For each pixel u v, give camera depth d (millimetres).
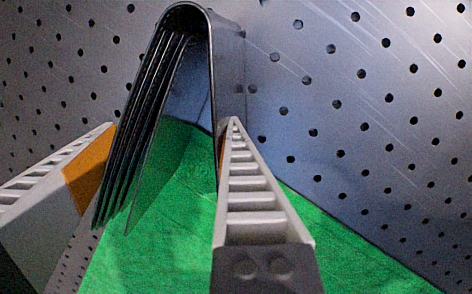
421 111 164
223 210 62
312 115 179
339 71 165
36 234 69
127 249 260
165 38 93
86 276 300
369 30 151
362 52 157
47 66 198
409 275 215
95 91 199
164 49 98
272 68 172
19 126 229
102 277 293
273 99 179
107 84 195
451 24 139
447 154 171
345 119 176
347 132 179
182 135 160
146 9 168
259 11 159
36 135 229
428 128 167
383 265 215
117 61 187
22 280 61
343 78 166
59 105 211
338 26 154
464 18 135
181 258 250
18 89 212
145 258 260
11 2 180
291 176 200
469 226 190
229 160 85
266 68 172
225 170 80
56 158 91
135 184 150
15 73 206
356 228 209
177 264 254
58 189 83
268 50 167
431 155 174
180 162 200
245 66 174
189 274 258
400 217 198
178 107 119
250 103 183
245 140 100
